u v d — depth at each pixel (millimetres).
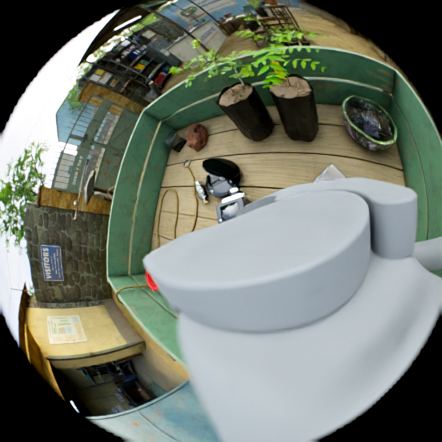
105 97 1716
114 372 2094
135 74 2011
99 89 1480
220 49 1668
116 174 2576
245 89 301
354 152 295
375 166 254
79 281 2082
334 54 104
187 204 640
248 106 321
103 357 1115
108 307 2369
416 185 122
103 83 1471
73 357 647
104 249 2659
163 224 723
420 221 113
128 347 1569
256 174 477
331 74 188
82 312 1762
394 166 205
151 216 751
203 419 538
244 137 514
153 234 770
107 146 2211
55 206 1540
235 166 484
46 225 1410
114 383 1856
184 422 442
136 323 2044
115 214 577
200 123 662
